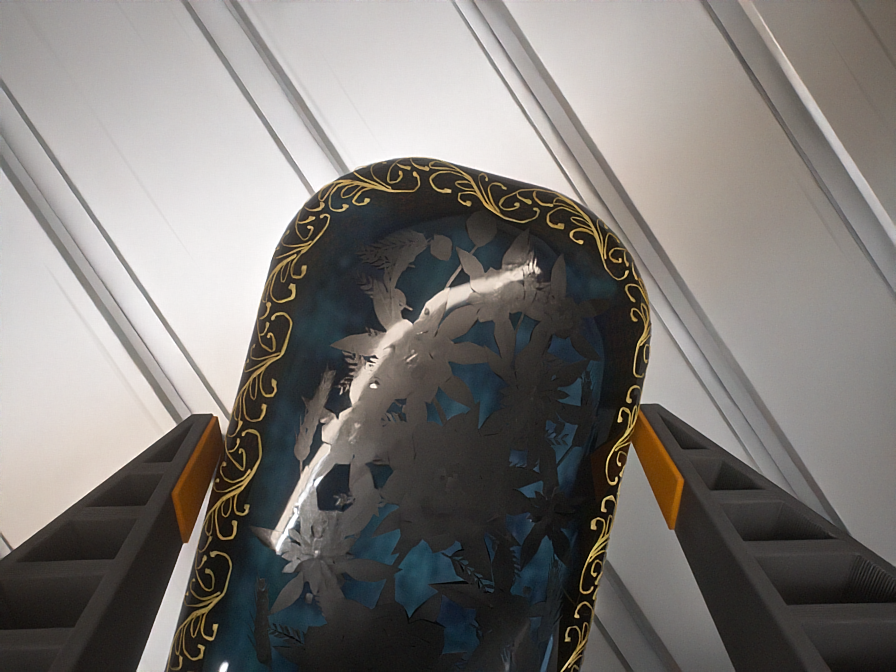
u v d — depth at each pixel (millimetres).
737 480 120
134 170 154
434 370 122
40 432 150
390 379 121
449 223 125
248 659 118
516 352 124
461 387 122
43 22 153
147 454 125
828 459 168
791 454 168
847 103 172
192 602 122
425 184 127
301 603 119
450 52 162
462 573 121
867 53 173
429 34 162
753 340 167
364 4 161
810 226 170
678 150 167
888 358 171
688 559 116
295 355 122
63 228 161
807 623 88
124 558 99
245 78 169
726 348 167
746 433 179
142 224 154
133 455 152
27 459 149
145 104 155
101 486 116
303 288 123
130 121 154
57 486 150
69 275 152
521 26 164
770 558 100
